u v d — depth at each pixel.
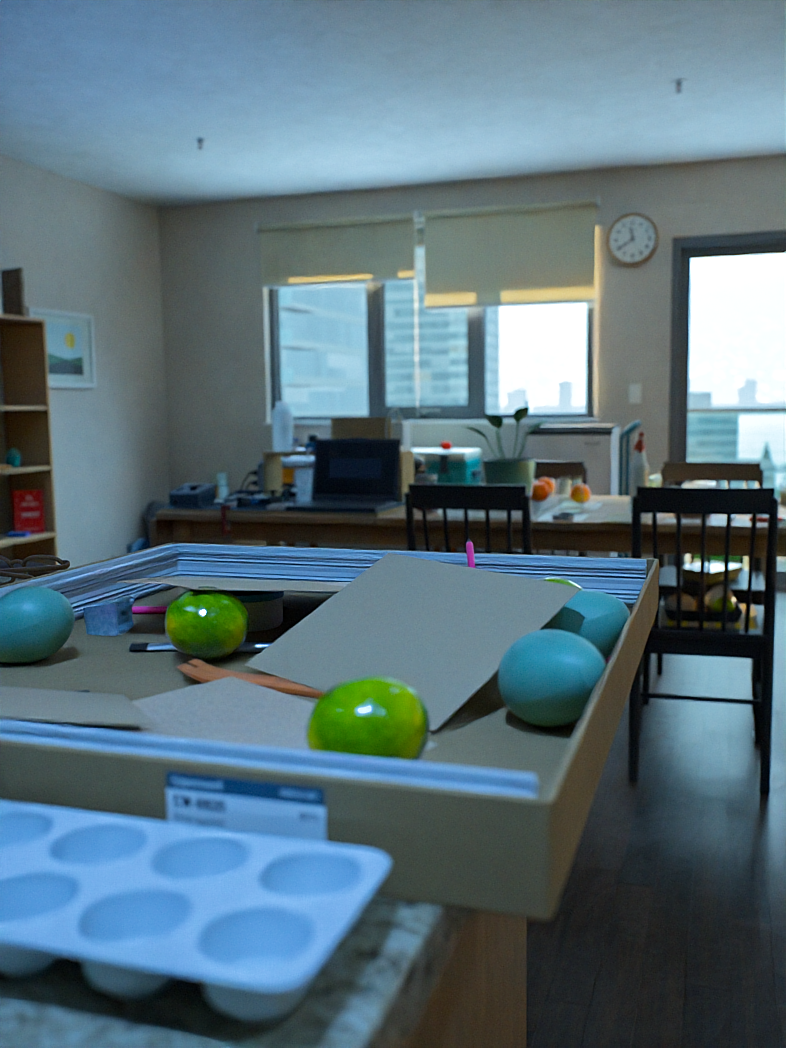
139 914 0.371
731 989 1.915
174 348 7.004
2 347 5.403
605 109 4.754
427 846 0.405
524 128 5.063
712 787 2.918
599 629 0.709
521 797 0.391
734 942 2.081
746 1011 1.846
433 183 6.290
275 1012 0.325
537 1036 1.781
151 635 0.885
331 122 4.908
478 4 3.485
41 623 0.768
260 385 6.832
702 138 5.303
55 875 0.386
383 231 6.425
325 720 0.505
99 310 6.309
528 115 4.835
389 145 5.357
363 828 0.413
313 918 0.348
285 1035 0.325
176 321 6.975
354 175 6.042
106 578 0.991
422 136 5.187
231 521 3.522
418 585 0.770
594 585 0.979
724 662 4.312
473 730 0.615
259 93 4.439
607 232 6.009
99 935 0.361
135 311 6.691
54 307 5.888
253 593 0.896
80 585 0.952
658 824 2.668
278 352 6.848
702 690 3.899
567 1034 1.786
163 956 0.325
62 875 0.384
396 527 3.365
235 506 3.606
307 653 0.731
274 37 3.770
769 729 2.860
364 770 0.431
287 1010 0.332
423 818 0.405
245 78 4.235
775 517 2.770
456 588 0.748
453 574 0.769
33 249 5.699
